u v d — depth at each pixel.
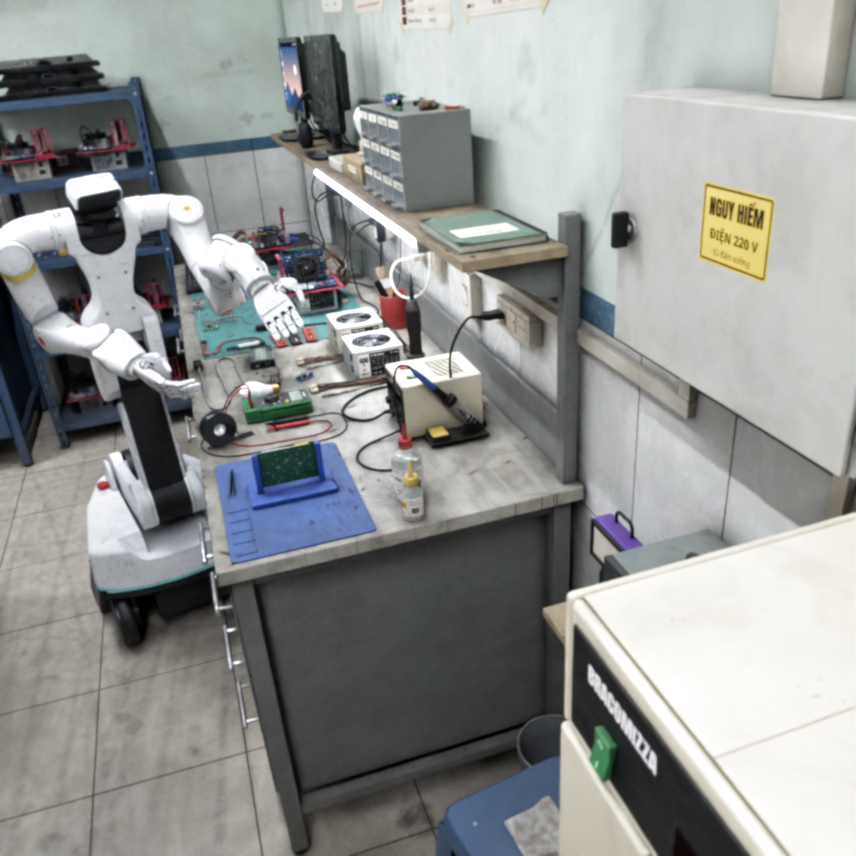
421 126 1.678
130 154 3.964
